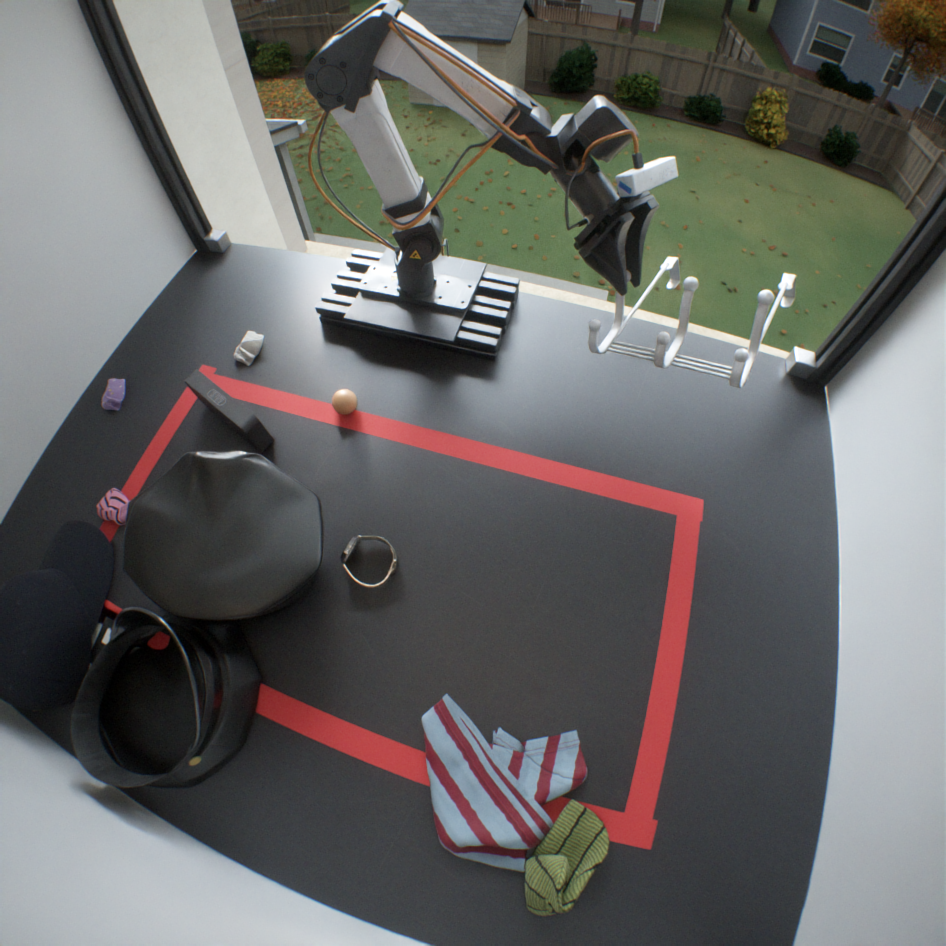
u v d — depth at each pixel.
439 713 0.515
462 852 0.436
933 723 0.335
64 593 0.527
